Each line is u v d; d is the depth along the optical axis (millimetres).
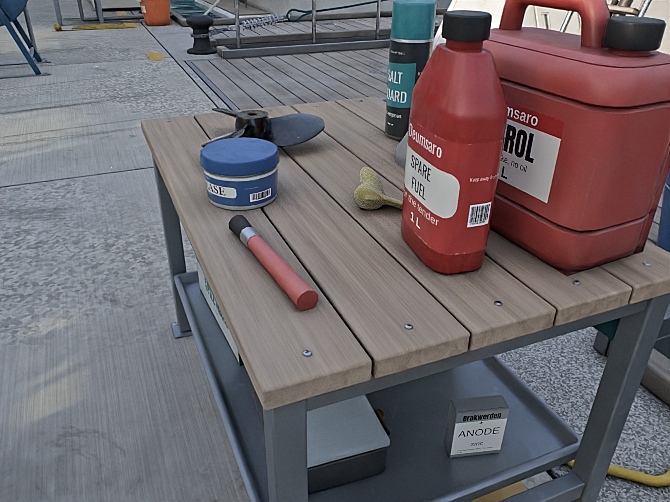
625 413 677
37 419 974
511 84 560
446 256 544
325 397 468
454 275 557
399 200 676
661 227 1439
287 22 5062
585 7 519
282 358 447
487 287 539
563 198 532
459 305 512
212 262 574
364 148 875
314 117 873
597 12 513
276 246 604
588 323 567
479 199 518
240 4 7030
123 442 933
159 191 1023
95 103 2704
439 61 500
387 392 855
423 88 523
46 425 963
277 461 475
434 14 828
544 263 578
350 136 925
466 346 483
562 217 538
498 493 853
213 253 590
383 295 525
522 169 569
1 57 3618
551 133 526
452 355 482
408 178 578
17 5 3039
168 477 874
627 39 480
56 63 3476
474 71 473
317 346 460
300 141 834
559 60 508
